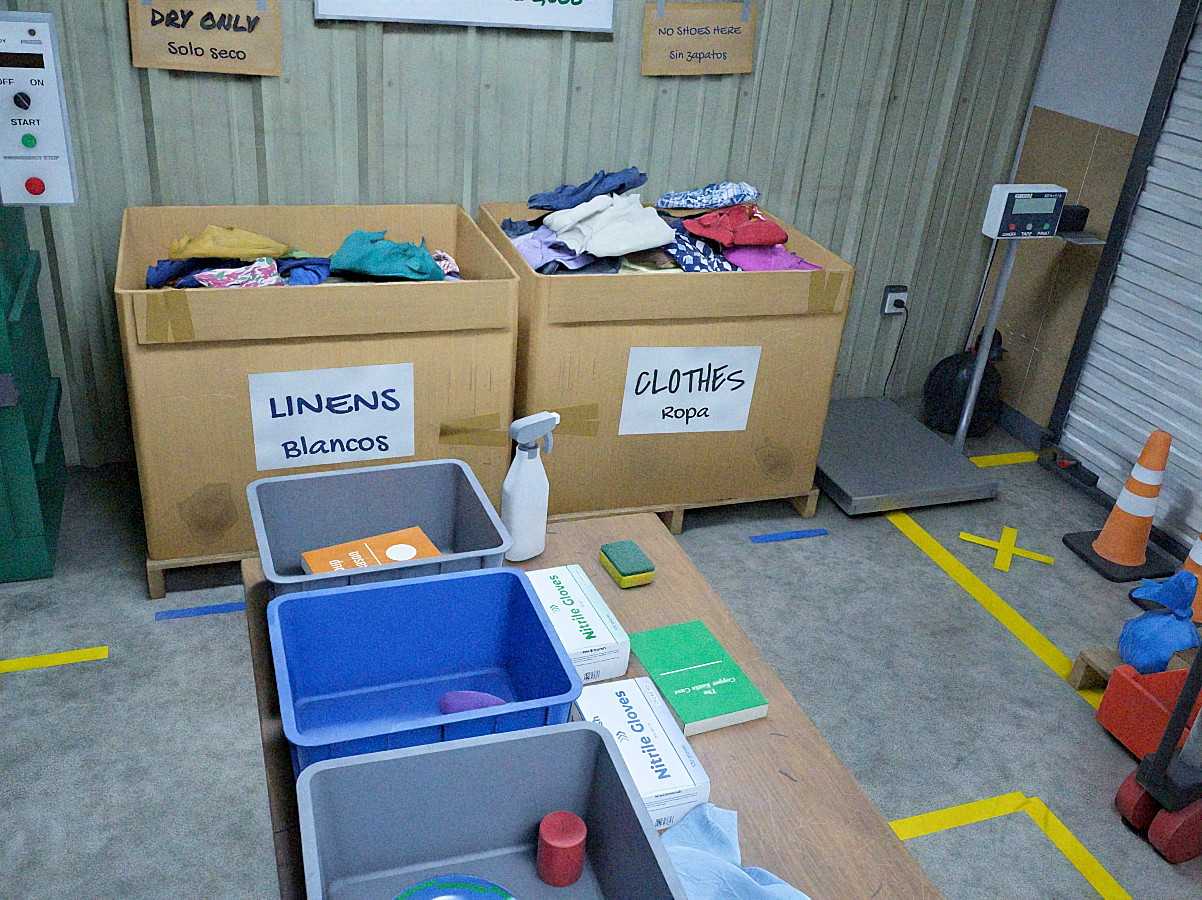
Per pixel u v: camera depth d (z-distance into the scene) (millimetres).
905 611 3172
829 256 3325
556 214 3119
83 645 2728
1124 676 2658
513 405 3039
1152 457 3346
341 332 2745
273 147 3228
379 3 3126
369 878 1253
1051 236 3675
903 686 2862
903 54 3827
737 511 3609
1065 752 2686
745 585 3222
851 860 1344
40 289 3219
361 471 1761
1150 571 3450
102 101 3042
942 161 4061
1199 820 2329
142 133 3115
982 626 3138
